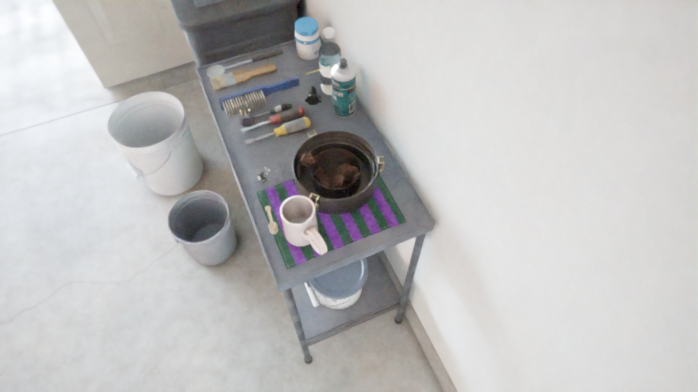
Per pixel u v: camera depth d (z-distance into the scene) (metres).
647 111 0.503
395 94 1.144
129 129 2.004
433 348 1.591
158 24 2.313
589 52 0.549
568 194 0.671
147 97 1.965
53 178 2.164
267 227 1.150
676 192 0.504
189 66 2.563
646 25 0.470
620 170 0.566
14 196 2.111
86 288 1.872
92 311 1.821
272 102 1.376
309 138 1.197
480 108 0.809
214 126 2.328
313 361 1.713
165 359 1.721
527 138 0.715
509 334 1.010
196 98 2.432
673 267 0.542
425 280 1.429
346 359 1.716
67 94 2.454
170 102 1.982
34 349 1.743
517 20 0.645
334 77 1.226
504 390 1.144
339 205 1.122
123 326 1.788
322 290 1.479
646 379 0.651
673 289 0.553
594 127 0.581
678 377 0.594
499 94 0.743
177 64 2.537
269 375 1.688
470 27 0.754
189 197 1.843
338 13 1.331
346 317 1.597
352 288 1.482
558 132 0.646
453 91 0.876
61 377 1.689
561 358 0.843
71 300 1.845
